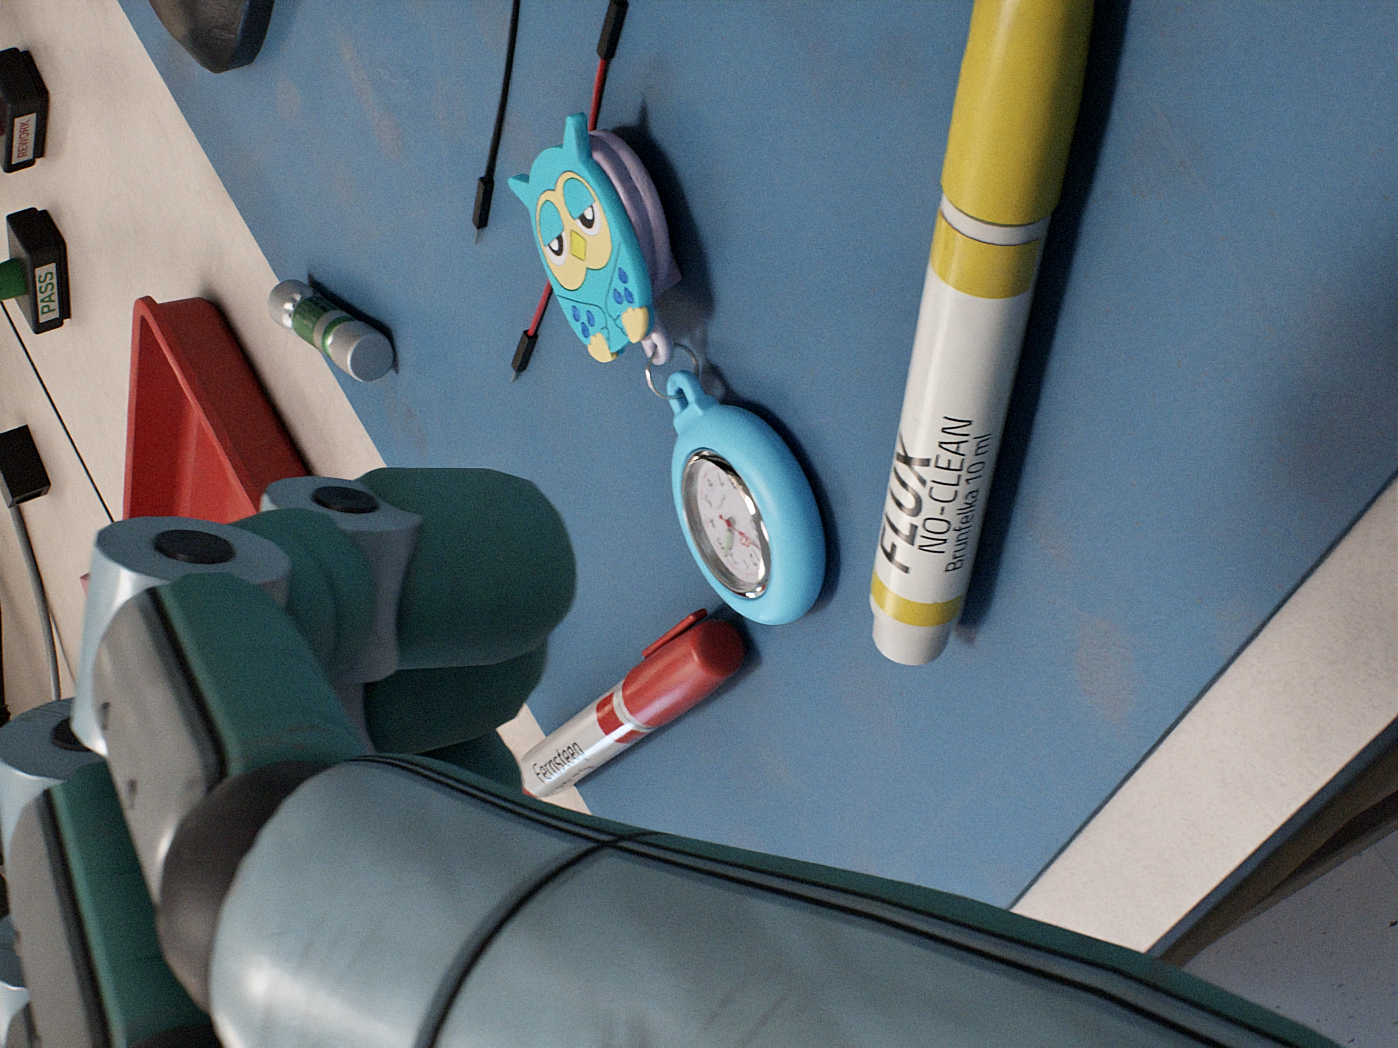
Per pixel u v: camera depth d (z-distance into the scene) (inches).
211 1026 6.02
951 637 14.98
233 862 5.34
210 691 6.03
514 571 8.12
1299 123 10.67
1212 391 11.88
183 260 27.36
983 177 11.89
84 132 29.30
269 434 25.83
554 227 16.58
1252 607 12.21
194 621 6.45
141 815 5.87
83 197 30.45
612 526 19.01
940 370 12.88
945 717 15.40
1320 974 64.94
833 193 14.35
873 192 13.96
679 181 16.00
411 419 22.23
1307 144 10.67
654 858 5.09
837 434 15.34
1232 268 11.42
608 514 18.99
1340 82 10.35
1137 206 11.89
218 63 22.47
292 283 23.15
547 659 21.33
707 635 17.34
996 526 14.07
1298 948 65.43
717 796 19.08
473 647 8.18
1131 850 14.16
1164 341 12.08
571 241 16.41
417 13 18.83
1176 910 13.95
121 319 30.88
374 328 22.25
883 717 16.15
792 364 15.53
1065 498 13.34
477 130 18.61
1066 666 13.94
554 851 5.11
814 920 4.85
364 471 24.23
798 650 16.91
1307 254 10.93
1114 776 13.90
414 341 21.45
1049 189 11.99
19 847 7.25
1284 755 12.53
